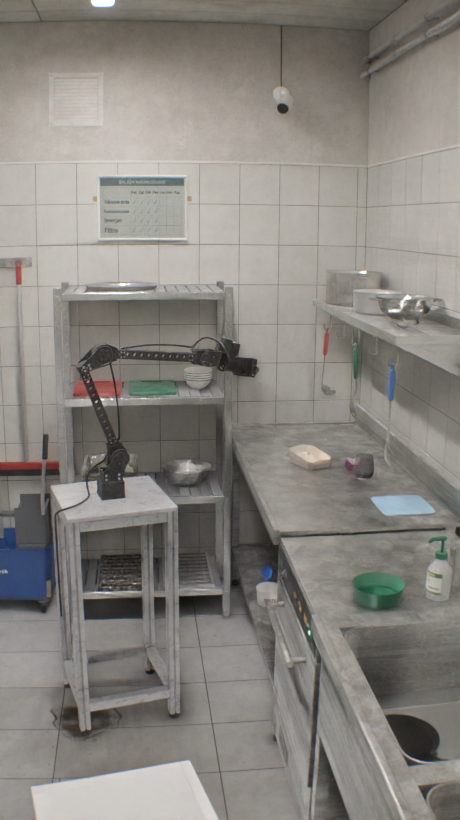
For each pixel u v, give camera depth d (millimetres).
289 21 3597
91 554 4190
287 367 4073
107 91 3669
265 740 2905
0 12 3349
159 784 1579
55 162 3717
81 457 4065
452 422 2897
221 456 4096
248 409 4101
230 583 4265
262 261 3937
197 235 3874
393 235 3524
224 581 3839
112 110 3693
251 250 3918
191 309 3954
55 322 3472
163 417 4063
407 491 3081
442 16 2785
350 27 3669
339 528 2702
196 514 4201
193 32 3645
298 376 4090
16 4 3231
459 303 2802
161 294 3498
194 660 3482
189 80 3698
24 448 3954
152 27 3620
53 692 3200
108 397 3602
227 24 3652
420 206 3162
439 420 3028
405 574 2380
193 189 3821
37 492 4082
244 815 2491
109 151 3736
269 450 3641
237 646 3607
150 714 3067
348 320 3211
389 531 3672
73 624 2803
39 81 3622
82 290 3582
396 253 3492
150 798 1534
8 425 3986
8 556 3789
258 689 3254
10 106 3635
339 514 2835
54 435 4024
